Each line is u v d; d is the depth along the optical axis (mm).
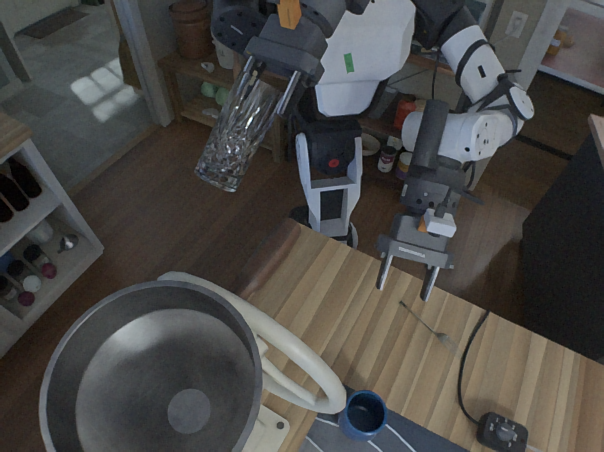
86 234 1654
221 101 2507
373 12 623
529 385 663
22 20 3760
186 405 342
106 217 2054
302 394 439
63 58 3317
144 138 2496
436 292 791
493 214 2121
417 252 527
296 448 599
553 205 1620
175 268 1854
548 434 604
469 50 667
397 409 640
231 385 312
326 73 694
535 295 1557
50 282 1627
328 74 696
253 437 553
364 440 553
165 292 296
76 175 2269
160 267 1855
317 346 713
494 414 590
